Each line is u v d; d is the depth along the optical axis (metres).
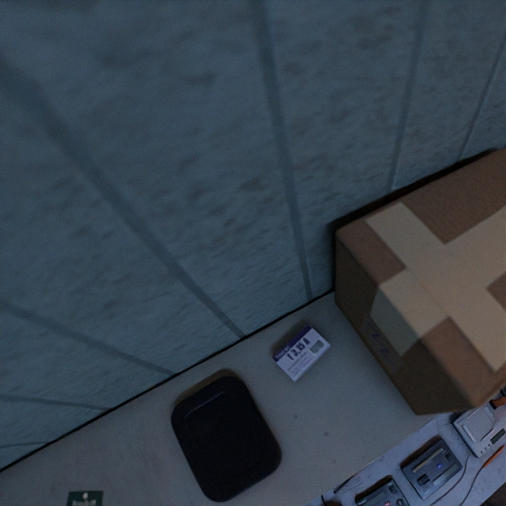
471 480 0.821
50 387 0.209
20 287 0.130
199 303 0.245
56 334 0.171
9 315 0.137
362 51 0.138
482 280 0.210
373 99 0.171
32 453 0.279
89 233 0.136
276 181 0.186
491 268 0.215
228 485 0.257
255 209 0.195
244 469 0.266
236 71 0.116
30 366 0.177
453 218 0.240
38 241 0.120
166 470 0.271
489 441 0.845
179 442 0.276
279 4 0.100
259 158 0.164
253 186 0.178
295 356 0.319
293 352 0.321
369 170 0.227
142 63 0.093
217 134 0.137
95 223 0.134
